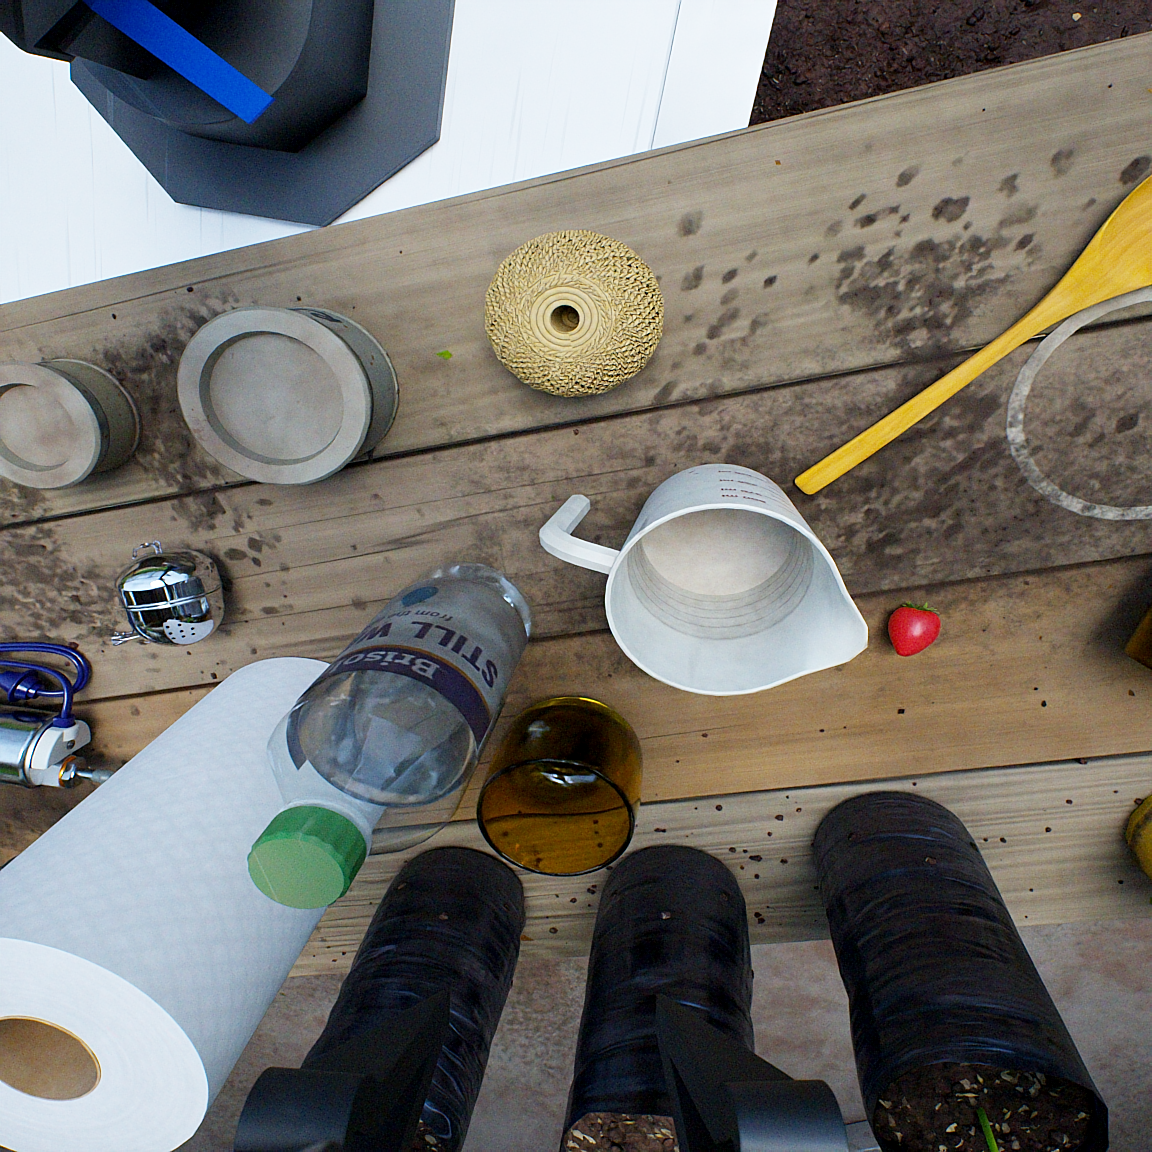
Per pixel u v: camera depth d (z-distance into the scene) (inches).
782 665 14.48
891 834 17.83
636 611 15.57
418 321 16.80
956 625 17.87
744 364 16.41
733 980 17.31
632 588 15.94
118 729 21.36
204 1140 65.46
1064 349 15.65
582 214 15.75
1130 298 15.20
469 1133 61.74
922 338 15.88
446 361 17.03
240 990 12.96
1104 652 17.73
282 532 18.81
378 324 16.91
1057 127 14.41
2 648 20.32
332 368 15.34
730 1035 15.92
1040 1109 13.39
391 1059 7.34
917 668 18.33
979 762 18.99
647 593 16.66
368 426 15.74
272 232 20.09
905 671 18.39
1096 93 14.17
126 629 20.21
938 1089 13.51
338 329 15.81
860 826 18.46
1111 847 19.42
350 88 17.68
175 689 21.00
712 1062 7.43
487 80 18.41
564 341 14.26
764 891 20.97
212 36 15.80
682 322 16.25
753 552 17.59
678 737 19.63
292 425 16.07
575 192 15.62
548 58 18.13
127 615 17.93
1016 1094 13.34
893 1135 13.87
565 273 13.87
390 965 17.64
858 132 14.76
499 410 17.28
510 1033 57.55
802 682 18.76
